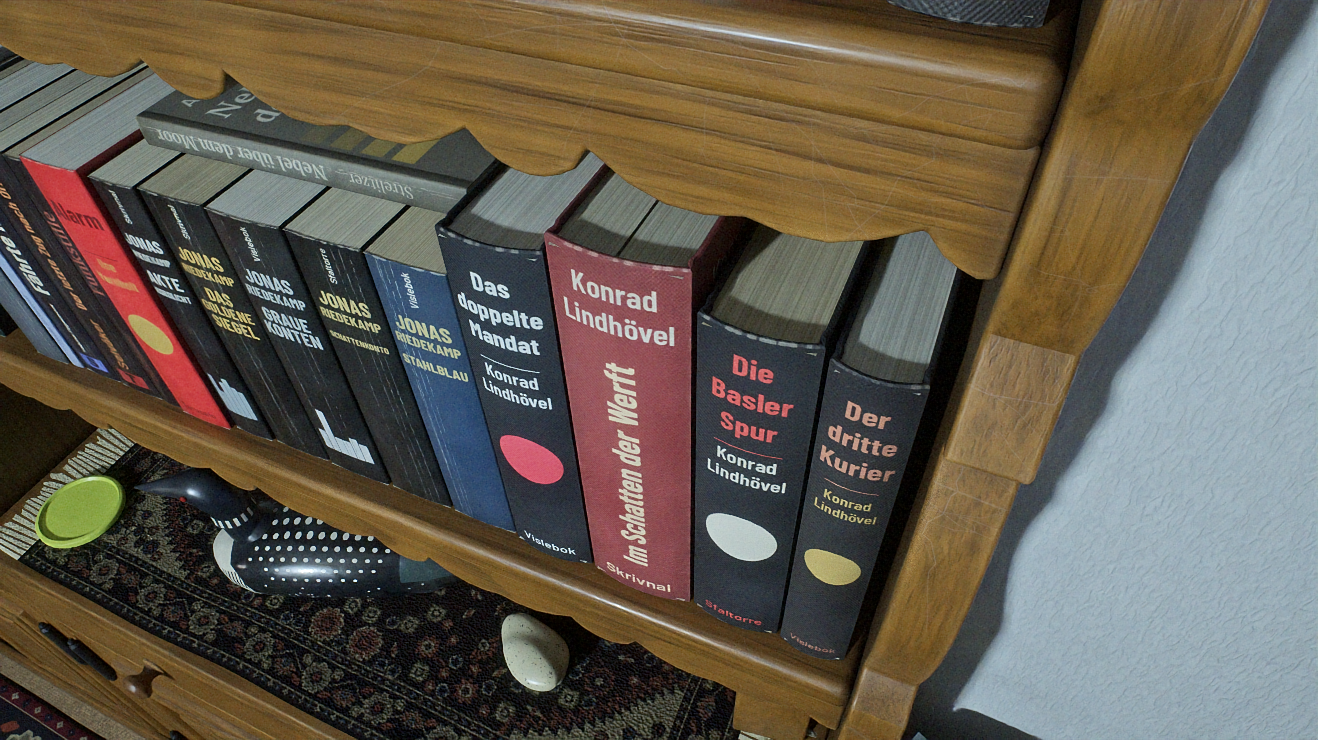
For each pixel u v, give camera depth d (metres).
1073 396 0.616
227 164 0.389
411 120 0.260
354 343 0.392
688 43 0.197
